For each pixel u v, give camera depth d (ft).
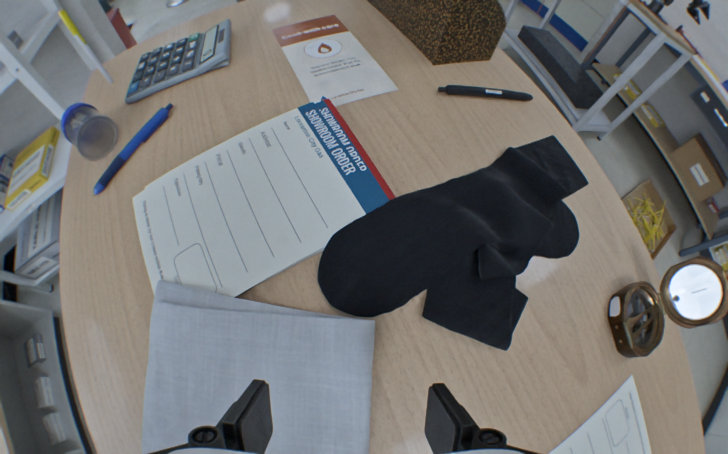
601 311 0.750
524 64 5.016
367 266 0.693
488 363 0.666
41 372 1.888
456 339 0.675
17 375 1.702
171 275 0.602
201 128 0.770
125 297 0.586
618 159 4.543
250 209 0.680
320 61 0.910
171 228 0.636
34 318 1.985
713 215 3.801
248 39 0.936
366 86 0.888
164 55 0.798
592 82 3.984
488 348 0.677
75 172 0.662
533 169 0.802
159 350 0.551
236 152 0.724
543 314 0.722
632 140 4.908
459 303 0.682
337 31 0.987
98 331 0.541
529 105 0.984
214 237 0.647
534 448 0.606
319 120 0.788
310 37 0.958
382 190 0.744
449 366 0.654
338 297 0.659
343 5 1.084
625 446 0.617
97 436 0.446
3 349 1.589
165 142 0.741
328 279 0.673
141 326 0.574
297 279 0.672
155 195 0.655
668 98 4.131
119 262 0.610
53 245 1.968
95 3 1.145
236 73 0.861
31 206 1.395
